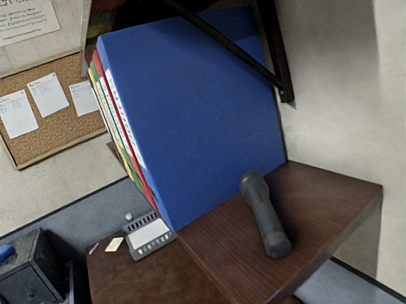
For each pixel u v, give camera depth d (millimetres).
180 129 369
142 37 318
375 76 282
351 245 432
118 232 1361
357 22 272
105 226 1359
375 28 257
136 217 1446
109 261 1131
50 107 1110
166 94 349
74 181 1238
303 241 290
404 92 258
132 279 979
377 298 414
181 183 384
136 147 359
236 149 429
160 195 368
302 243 287
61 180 1203
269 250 271
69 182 1225
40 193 1156
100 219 1338
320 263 270
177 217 389
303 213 338
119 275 1021
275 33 378
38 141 1108
